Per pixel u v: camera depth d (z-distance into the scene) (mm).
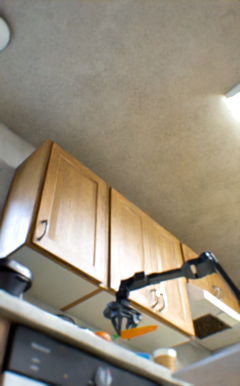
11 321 899
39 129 2335
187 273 1342
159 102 2207
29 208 1625
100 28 1908
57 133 2357
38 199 1666
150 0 1816
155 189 2703
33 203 1625
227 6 1838
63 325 961
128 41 1955
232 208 2847
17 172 2083
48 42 1956
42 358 886
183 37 1942
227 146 2436
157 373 1153
